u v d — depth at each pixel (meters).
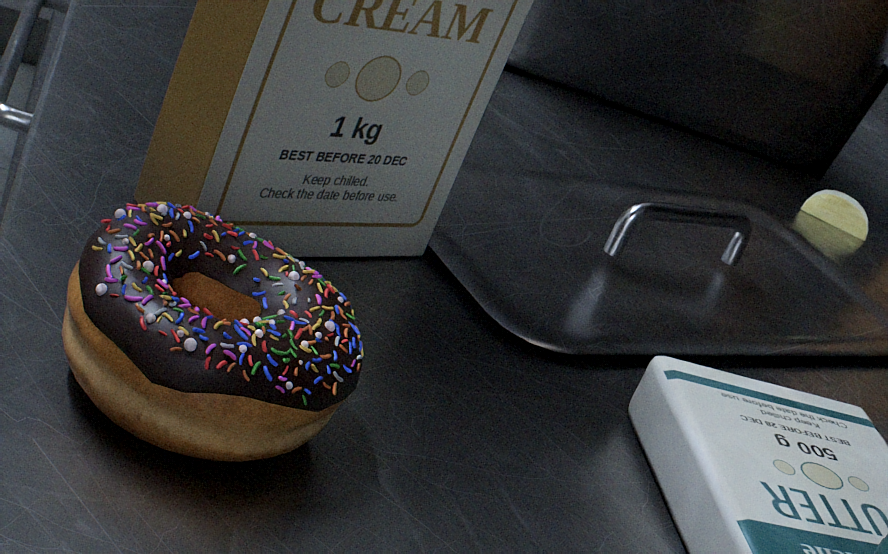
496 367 0.580
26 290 0.451
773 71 1.002
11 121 0.752
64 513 0.370
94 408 0.419
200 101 0.514
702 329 0.713
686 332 0.700
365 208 0.588
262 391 0.416
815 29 0.993
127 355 0.401
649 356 0.661
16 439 0.384
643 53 0.962
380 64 0.548
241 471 0.434
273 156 0.533
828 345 0.764
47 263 0.473
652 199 0.838
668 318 0.704
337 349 0.451
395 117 0.571
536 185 0.768
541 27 0.926
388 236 0.609
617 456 0.565
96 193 0.534
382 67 0.550
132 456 0.410
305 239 0.572
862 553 0.518
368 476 0.469
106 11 0.696
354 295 0.573
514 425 0.547
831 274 0.878
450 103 0.590
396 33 0.545
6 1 2.391
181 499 0.406
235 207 0.532
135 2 0.727
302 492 0.442
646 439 0.571
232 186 0.525
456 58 0.578
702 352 0.678
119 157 0.569
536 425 0.555
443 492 0.483
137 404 0.404
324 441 0.473
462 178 0.728
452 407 0.536
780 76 1.006
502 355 0.592
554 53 0.940
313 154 0.548
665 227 0.815
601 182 0.818
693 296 0.745
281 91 0.517
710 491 0.517
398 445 0.494
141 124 0.606
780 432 0.575
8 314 0.434
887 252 0.987
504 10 0.582
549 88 0.947
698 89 0.991
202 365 0.403
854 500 0.553
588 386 0.605
